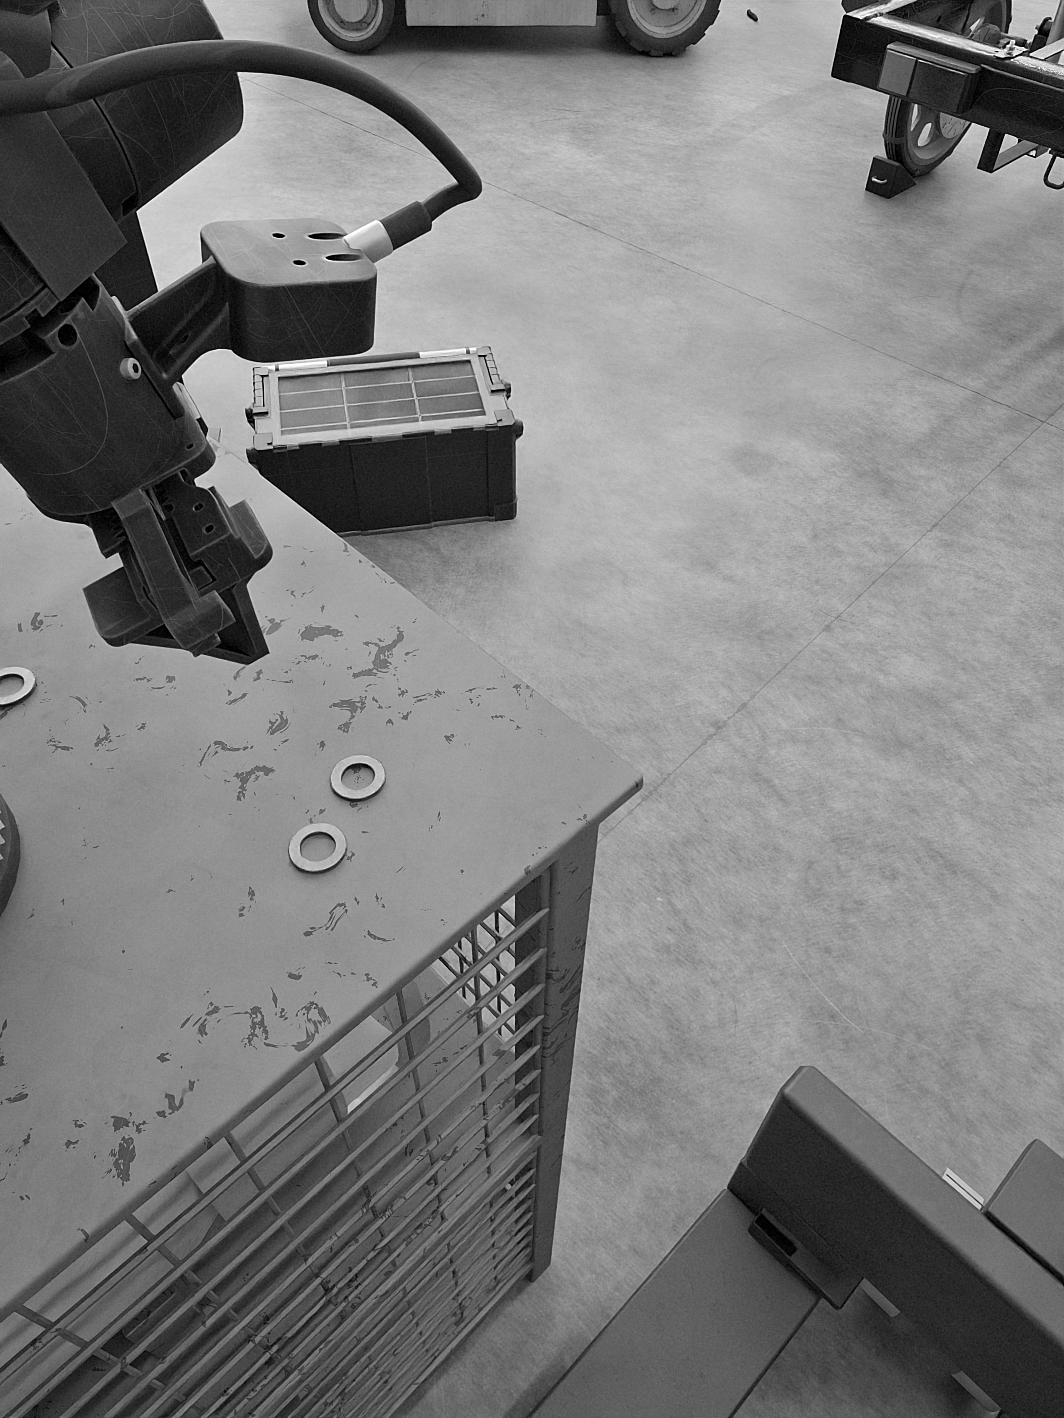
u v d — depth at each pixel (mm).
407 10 3976
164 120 275
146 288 1896
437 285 2930
